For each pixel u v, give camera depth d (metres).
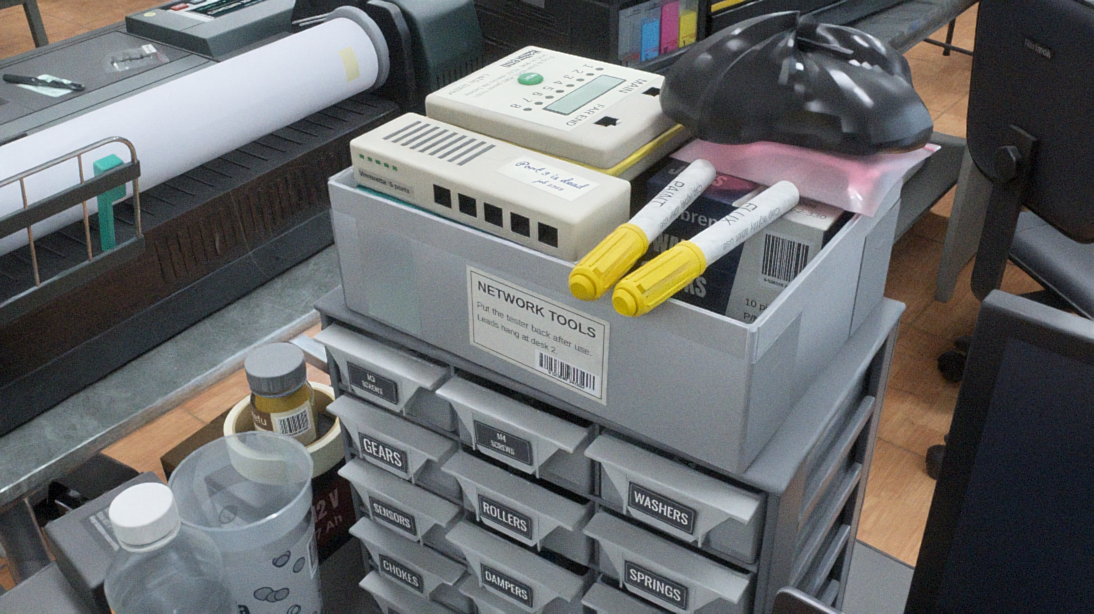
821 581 0.626
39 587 0.793
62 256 1.116
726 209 0.525
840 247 0.487
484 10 1.599
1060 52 1.420
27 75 1.405
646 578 0.525
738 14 1.563
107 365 1.189
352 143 0.541
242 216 1.281
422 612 0.691
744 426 0.454
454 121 0.571
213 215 1.246
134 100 1.171
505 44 1.593
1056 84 1.445
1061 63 1.424
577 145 0.525
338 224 0.562
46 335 1.112
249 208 1.288
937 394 2.126
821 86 0.493
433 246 0.523
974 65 1.634
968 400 0.496
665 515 0.496
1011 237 1.603
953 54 3.725
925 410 2.085
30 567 1.139
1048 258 1.736
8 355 1.083
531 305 0.499
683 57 0.524
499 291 0.508
